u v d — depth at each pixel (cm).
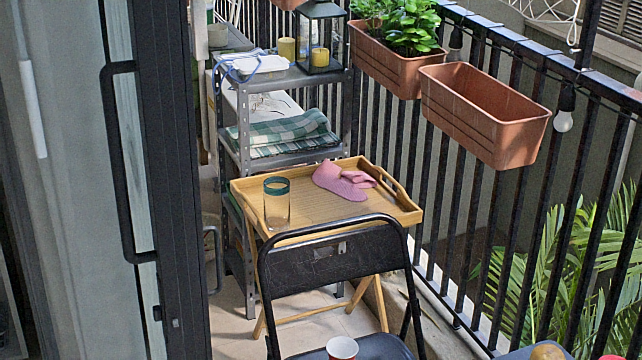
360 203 223.5
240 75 230.3
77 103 104.3
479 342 223.2
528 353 148.3
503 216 824.7
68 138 106.2
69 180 109.5
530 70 733.6
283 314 269.2
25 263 208.3
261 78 225.9
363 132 280.6
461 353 226.6
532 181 762.8
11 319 244.0
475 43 198.4
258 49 248.7
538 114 174.3
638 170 619.3
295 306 273.5
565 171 710.1
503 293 208.1
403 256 184.3
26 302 257.9
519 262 341.7
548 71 707.8
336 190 229.5
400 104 246.0
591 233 167.3
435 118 194.7
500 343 231.3
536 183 757.0
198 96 353.0
